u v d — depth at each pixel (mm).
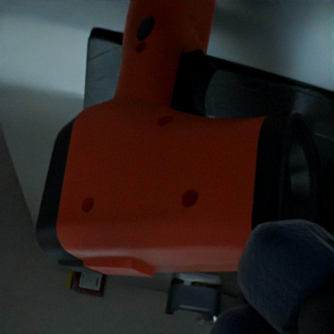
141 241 127
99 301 1347
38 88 349
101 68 302
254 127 120
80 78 326
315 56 260
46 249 152
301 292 60
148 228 124
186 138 130
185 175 124
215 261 127
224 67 282
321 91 291
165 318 1367
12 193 1418
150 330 1344
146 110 149
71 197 147
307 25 237
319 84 285
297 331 64
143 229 125
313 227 70
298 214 121
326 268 60
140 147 139
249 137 118
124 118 150
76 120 165
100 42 275
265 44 259
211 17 194
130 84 165
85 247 140
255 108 317
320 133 333
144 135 140
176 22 171
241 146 117
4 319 1268
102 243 135
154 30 170
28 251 1360
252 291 68
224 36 259
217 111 330
